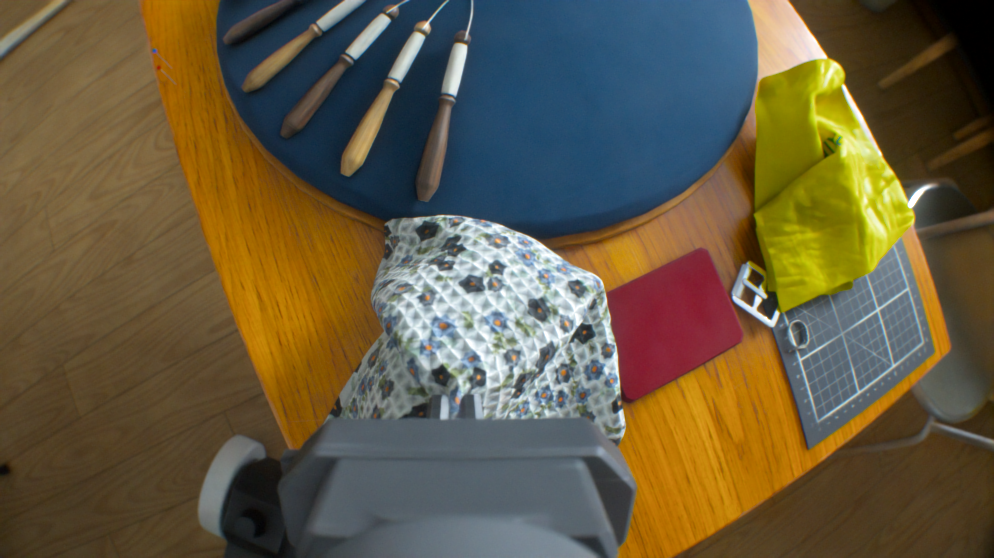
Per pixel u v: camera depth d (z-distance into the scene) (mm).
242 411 1062
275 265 352
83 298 1095
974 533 931
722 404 332
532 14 289
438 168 302
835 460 984
